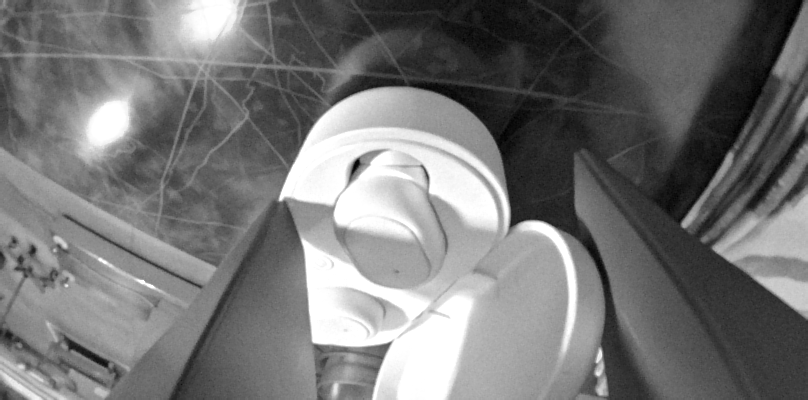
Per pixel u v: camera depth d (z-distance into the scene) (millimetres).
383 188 68
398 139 65
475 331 91
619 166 88
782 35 57
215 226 117
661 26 64
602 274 62
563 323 66
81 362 2830
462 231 76
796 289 102
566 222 102
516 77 77
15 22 69
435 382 97
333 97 84
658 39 66
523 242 82
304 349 71
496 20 69
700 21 61
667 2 60
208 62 80
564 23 68
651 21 64
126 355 2797
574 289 56
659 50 67
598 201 60
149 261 1699
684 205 94
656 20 63
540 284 76
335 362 1556
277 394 59
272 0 70
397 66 78
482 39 72
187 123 92
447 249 80
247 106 87
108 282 1673
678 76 70
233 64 80
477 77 78
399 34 73
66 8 69
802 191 60
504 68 76
